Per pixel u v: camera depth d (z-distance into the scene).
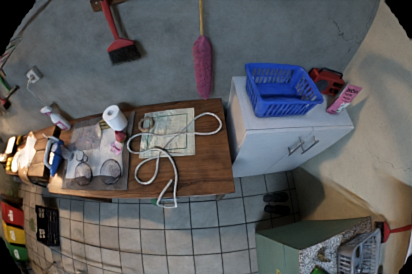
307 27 0.455
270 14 0.428
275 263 0.706
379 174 0.476
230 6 0.407
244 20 0.461
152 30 0.466
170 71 0.674
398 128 0.343
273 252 0.752
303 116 0.644
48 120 0.778
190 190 0.668
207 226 1.270
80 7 0.268
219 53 0.608
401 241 0.204
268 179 1.442
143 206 1.332
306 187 1.208
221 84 0.790
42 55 0.350
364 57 0.459
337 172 0.826
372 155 0.531
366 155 0.576
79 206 1.284
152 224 1.265
